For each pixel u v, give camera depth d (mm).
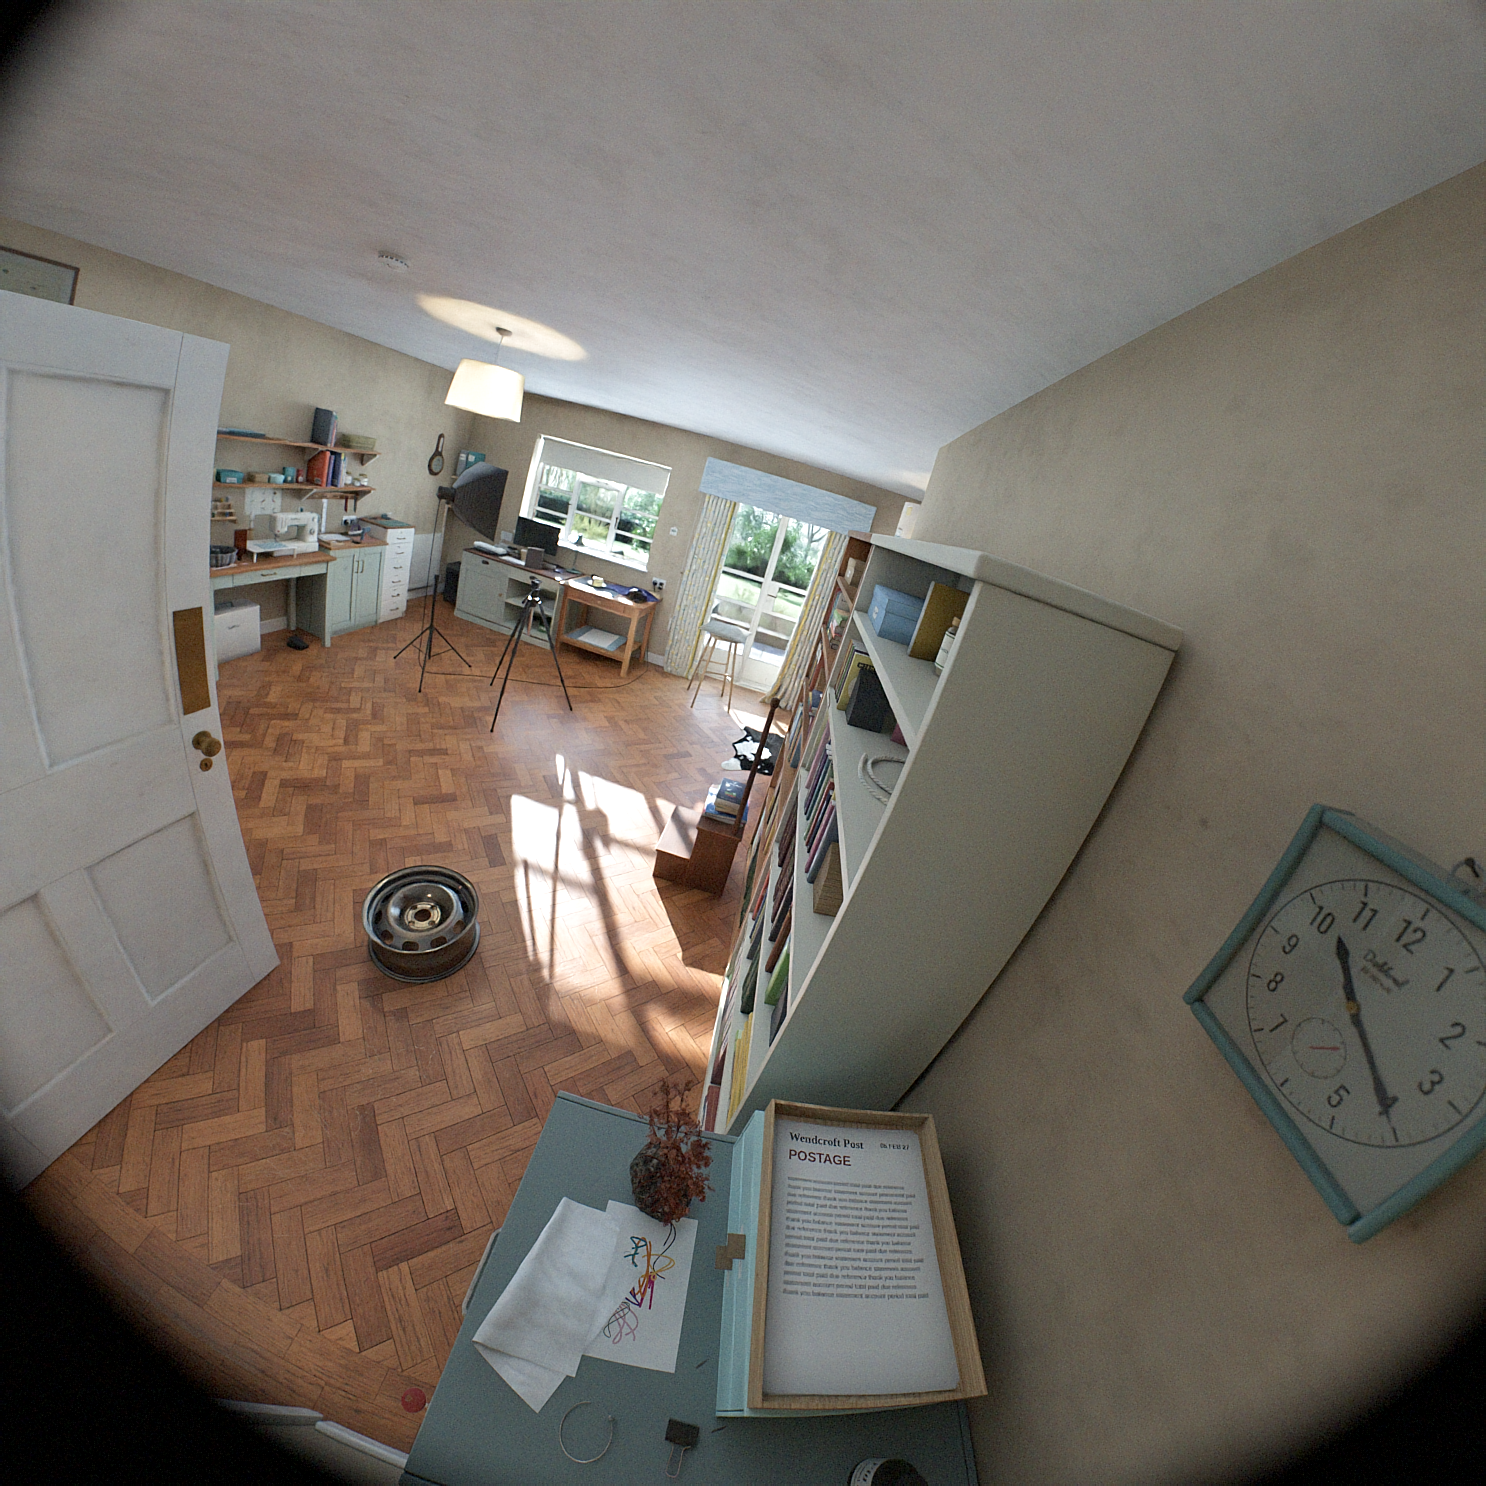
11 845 334
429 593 4640
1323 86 198
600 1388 200
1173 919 389
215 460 1995
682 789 3042
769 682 5224
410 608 4140
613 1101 1139
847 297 1008
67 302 902
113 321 399
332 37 323
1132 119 333
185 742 728
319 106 457
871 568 1358
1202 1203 209
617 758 3128
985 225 609
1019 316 841
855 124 479
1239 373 479
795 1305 269
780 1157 430
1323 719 306
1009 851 553
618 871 2169
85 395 399
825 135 512
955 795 536
